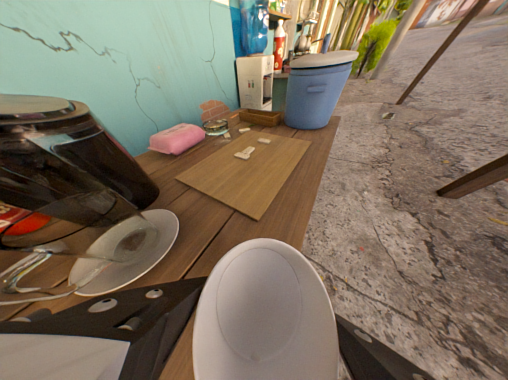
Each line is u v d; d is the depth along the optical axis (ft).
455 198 3.803
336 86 1.451
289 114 1.777
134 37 2.703
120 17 2.547
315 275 0.276
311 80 1.411
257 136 1.648
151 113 3.169
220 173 1.142
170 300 0.194
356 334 0.230
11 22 1.988
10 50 2.003
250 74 4.703
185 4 3.245
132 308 0.168
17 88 2.065
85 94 2.418
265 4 4.702
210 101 4.421
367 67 18.261
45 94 2.190
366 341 0.220
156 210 0.854
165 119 3.443
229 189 0.994
